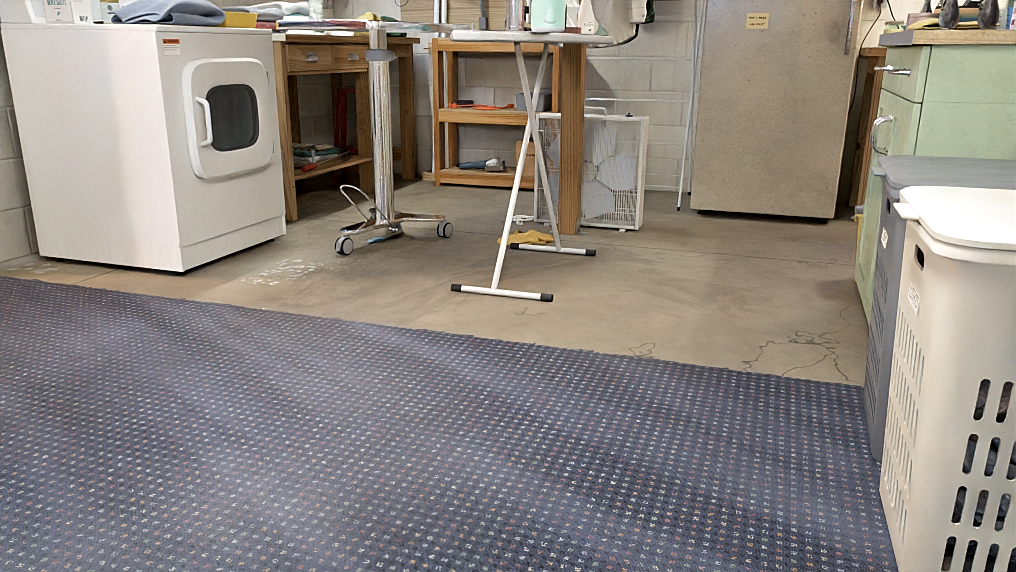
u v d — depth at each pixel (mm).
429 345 2375
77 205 3104
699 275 3144
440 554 1403
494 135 5227
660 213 4307
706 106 4051
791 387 2106
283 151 3861
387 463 1705
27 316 2594
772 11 3836
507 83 5103
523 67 2710
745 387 2103
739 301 2827
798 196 4029
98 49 2870
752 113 3990
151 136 2901
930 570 1279
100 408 1951
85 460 1709
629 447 1782
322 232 3801
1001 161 1783
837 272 3204
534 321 2602
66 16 2891
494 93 5152
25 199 3303
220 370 2181
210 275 3082
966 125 1919
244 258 3329
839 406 1998
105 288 2903
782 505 1564
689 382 2131
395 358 2274
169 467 1683
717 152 4096
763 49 3894
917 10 4277
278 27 3178
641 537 1457
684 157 4386
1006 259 1087
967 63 1884
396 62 5307
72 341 2383
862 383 2147
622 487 1621
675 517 1520
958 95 1908
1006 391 1316
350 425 1873
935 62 1904
